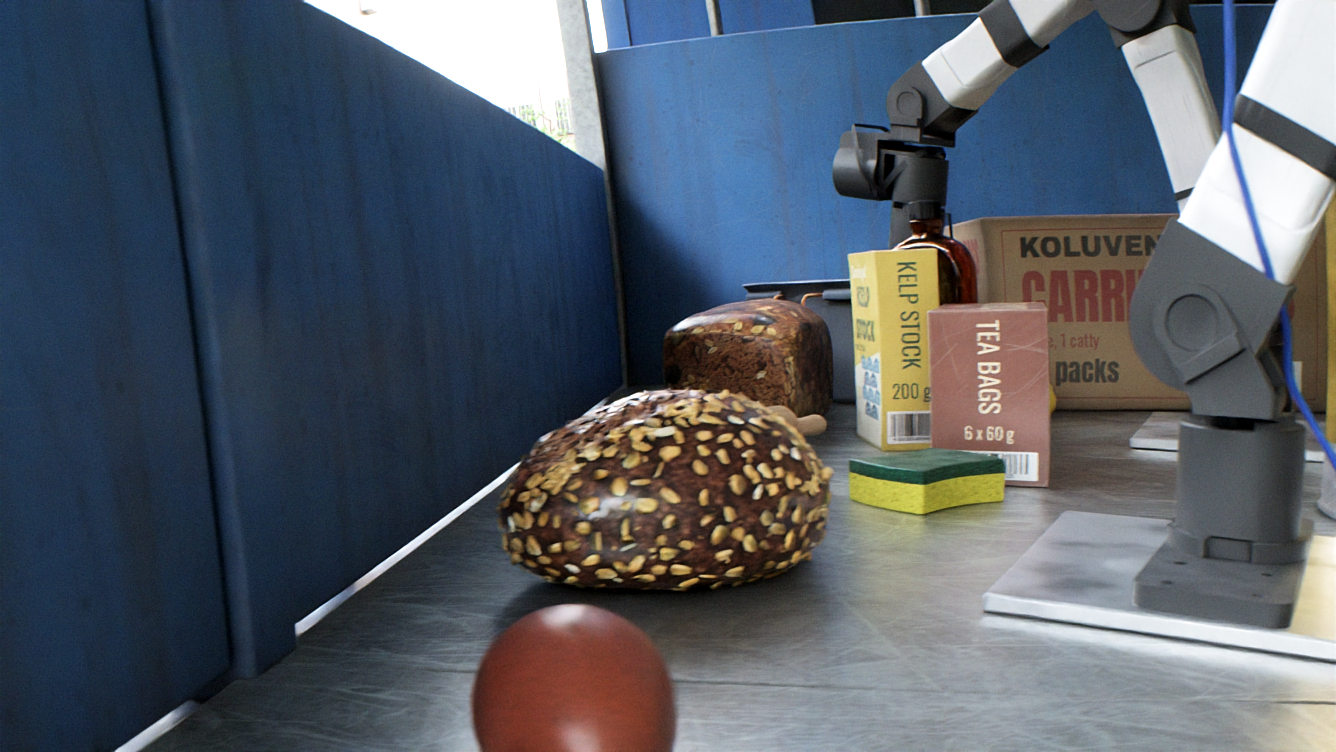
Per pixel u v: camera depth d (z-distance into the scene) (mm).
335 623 534
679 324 941
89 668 379
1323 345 683
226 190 442
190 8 418
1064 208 1095
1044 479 582
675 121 1380
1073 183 1078
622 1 1445
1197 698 273
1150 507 498
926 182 867
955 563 464
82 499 374
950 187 1183
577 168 1224
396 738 381
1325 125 260
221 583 457
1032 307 584
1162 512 484
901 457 606
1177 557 354
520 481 511
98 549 382
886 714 321
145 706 410
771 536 460
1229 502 333
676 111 1374
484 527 700
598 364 1291
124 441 394
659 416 482
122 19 390
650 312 1481
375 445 605
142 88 402
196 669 441
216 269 435
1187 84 592
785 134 1296
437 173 717
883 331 753
